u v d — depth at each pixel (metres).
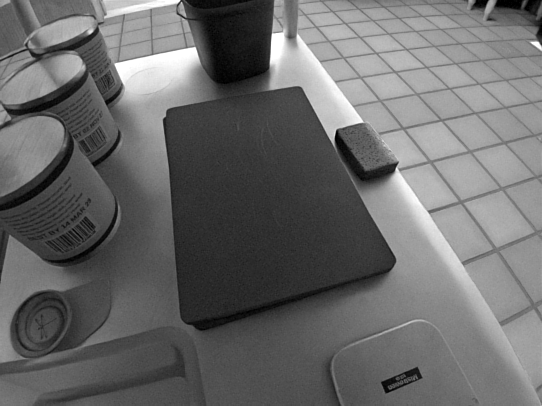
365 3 1.624
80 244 0.423
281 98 0.640
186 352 0.285
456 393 0.321
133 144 0.601
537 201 0.807
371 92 1.108
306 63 0.770
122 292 0.421
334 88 0.703
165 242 0.469
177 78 0.739
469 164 0.892
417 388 0.328
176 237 0.445
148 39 1.400
